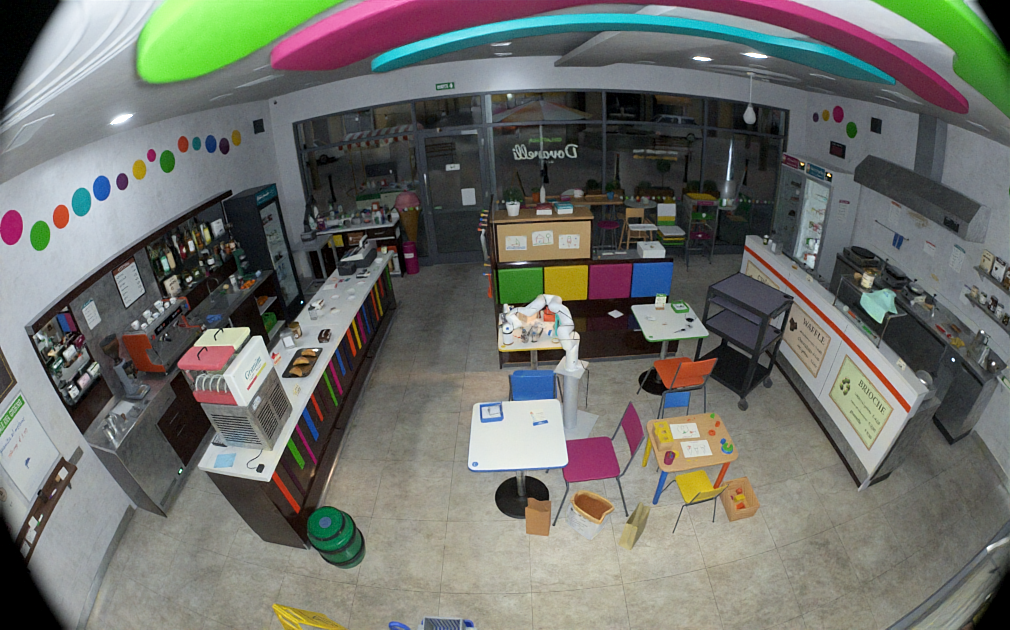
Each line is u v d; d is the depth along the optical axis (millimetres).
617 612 2076
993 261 2074
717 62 3661
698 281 5904
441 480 3119
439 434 3570
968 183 2347
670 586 2182
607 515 2537
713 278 5975
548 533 2619
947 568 1411
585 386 4048
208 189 4060
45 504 1224
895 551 1823
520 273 4274
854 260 4280
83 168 1967
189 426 3059
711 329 3622
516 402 2826
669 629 1909
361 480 3100
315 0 504
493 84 5374
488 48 3949
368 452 3376
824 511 2391
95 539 1732
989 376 2010
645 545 2494
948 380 2588
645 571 2314
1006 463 1697
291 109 5336
